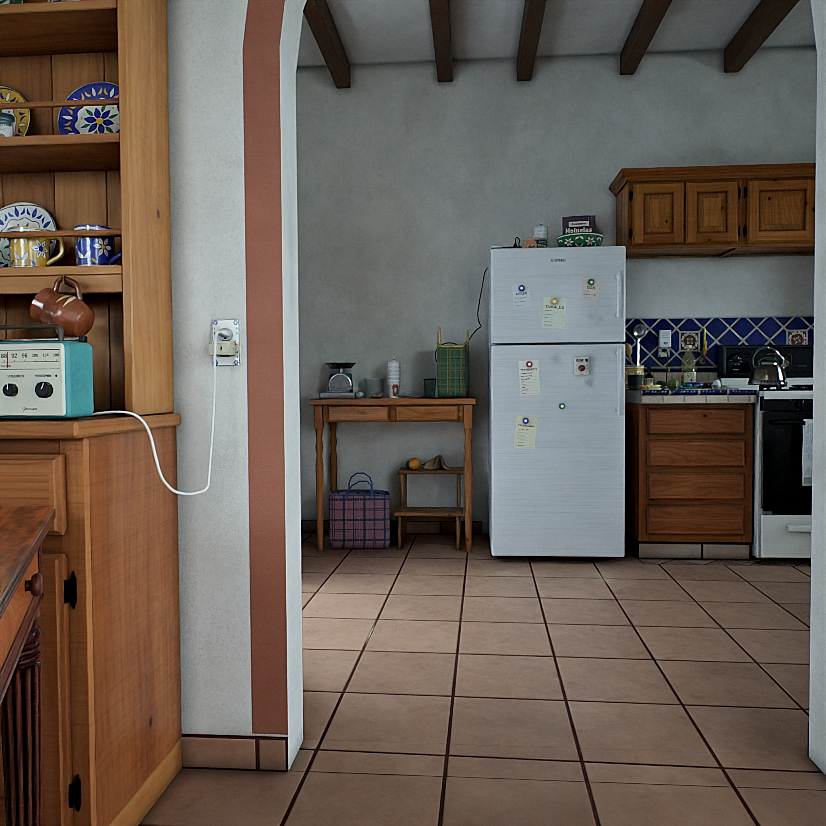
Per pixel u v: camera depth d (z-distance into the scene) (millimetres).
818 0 1649
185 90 1655
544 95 4294
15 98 1654
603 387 3607
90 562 1294
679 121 4238
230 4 1640
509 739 1833
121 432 1392
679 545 3740
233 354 1647
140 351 1503
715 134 4225
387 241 4397
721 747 1785
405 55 4257
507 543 3670
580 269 3596
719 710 1990
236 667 1691
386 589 3211
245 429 1670
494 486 3666
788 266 4217
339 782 1637
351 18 3828
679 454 3690
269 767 1683
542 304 3617
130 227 1464
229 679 1693
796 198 3884
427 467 4239
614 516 3623
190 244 1666
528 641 2540
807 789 1597
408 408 3909
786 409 3572
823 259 1659
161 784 1586
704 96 4222
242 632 1687
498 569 3555
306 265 4441
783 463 3579
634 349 4294
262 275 1654
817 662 1695
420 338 4400
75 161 1586
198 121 1655
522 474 3653
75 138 1469
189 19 1649
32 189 1670
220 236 1660
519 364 3635
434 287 4383
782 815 1501
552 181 4307
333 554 3899
